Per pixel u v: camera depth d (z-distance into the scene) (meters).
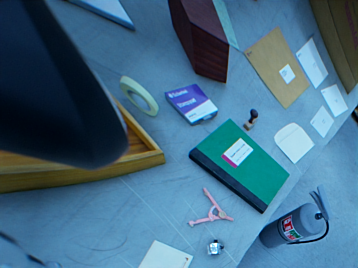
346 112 1.014
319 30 0.894
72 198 0.338
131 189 0.387
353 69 0.940
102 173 0.347
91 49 0.382
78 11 0.382
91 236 0.346
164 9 0.470
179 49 0.477
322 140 0.839
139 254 0.389
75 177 0.328
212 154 0.486
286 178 0.650
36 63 0.096
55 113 0.103
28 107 0.099
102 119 0.116
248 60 0.610
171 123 0.446
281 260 1.537
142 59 0.427
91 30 0.387
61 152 0.116
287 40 0.743
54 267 0.208
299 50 0.785
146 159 0.378
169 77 0.454
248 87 0.601
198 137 0.485
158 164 0.416
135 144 0.390
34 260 0.183
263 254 1.437
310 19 0.852
